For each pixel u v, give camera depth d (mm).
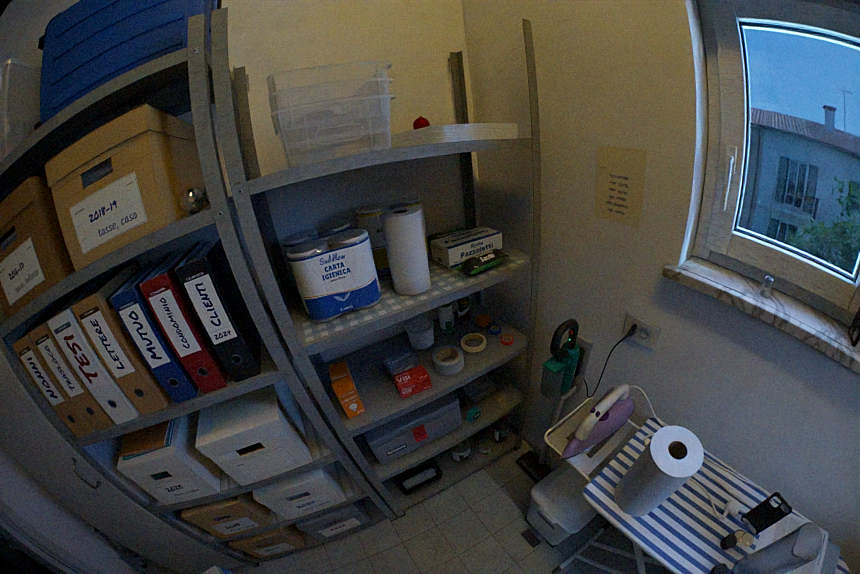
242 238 790
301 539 940
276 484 752
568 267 928
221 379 544
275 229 843
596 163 700
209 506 606
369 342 1204
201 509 584
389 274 949
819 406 259
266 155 739
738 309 462
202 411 647
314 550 967
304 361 638
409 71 859
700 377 583
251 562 773
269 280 532
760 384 420
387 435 967
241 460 628
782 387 362
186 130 482
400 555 989
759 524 253
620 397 715
